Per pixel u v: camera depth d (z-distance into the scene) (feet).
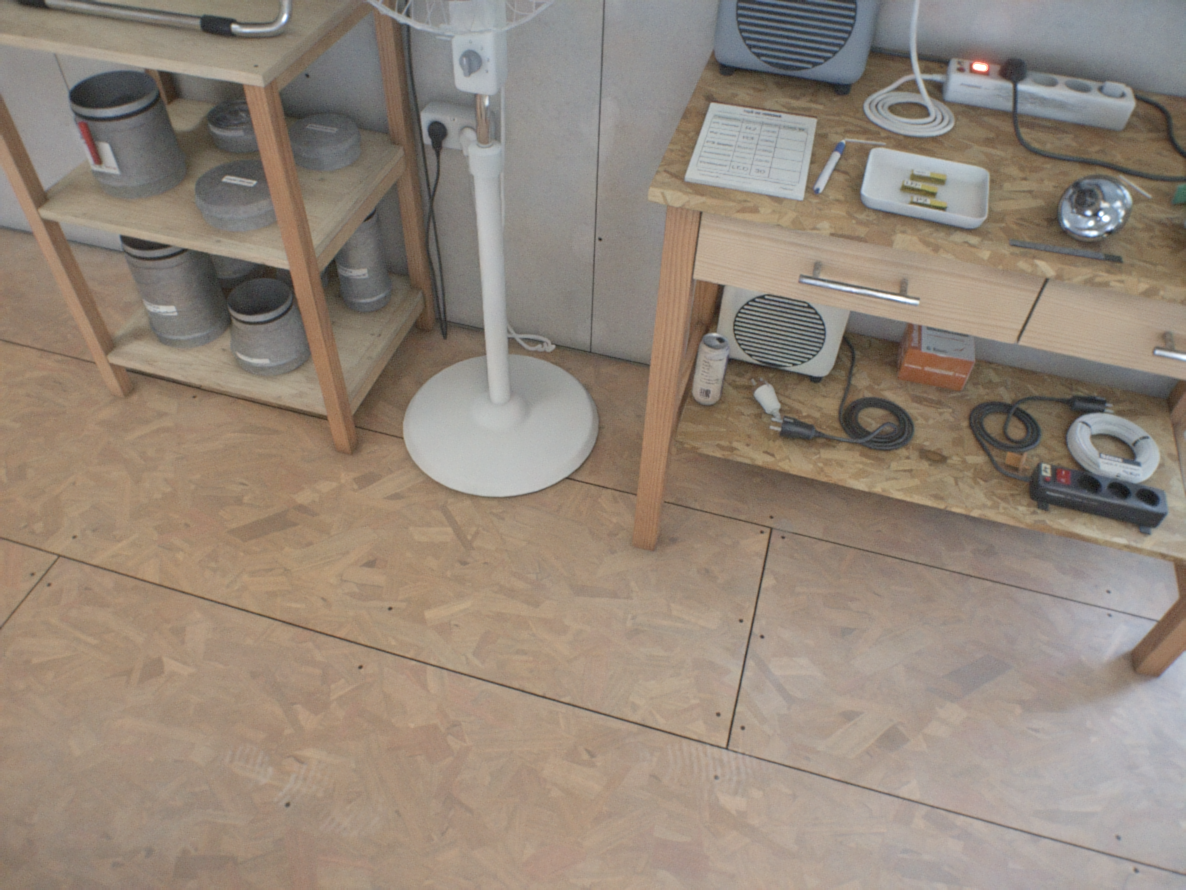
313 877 4.311
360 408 6.408
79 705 4.855
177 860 4.340
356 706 4.907
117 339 6.238
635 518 5.464
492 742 4.794
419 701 4.938
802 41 4.160
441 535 5.689
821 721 4.924
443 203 6.241
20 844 4.359
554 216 6.059
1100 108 4.134
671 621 5.320
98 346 6.058
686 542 5.706
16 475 5.911
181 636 5.157
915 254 3.713
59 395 6.412
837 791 4.666
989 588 5.534
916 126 4.099
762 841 4.487
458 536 5.688
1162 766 4.791
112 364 6.205
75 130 6.711
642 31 5.012
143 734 4.760
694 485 6.020
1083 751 4.840
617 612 5.351
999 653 5.232
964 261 3.561
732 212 3.702
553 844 4.451
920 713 4.969
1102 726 4.940
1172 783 4.728
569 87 5.373
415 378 6.626
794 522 5.836
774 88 4.342
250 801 4.544
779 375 5.607
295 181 4.673
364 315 6.476
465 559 5.573
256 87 4.233
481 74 4.386
